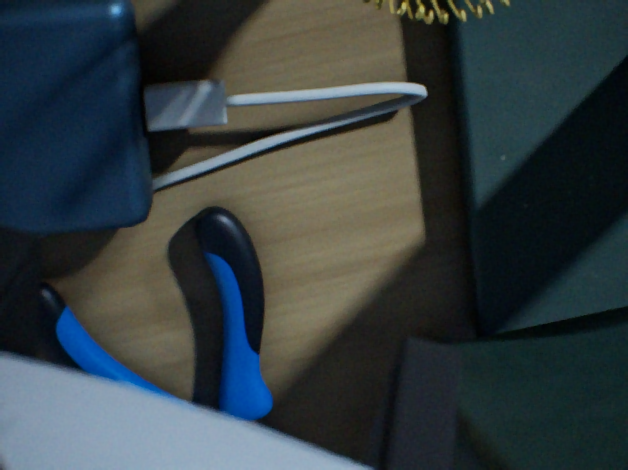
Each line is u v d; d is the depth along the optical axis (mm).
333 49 312
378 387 374
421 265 353
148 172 301
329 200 336
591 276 354
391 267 352
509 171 330
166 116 295
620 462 165
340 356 365
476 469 190
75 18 272
